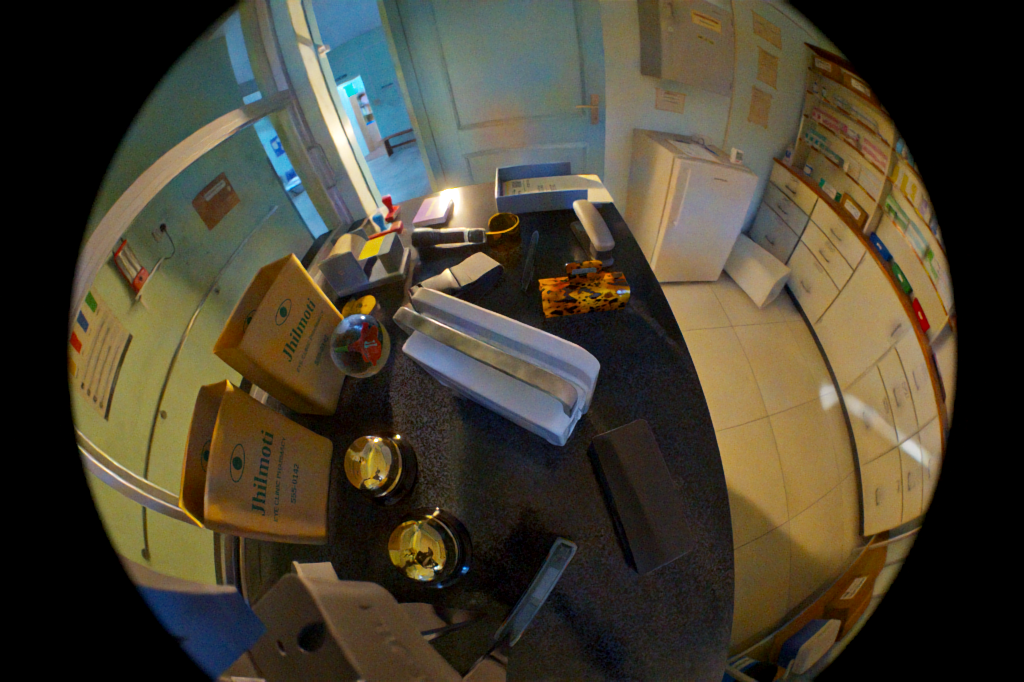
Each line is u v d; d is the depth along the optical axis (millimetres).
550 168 538
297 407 296
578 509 224
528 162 1346
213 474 110
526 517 226
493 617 173
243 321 228
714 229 1167
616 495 205
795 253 1189
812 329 1178
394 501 239
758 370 1169
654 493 199
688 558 175
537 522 222
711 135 1110
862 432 604
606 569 188
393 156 4377
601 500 225
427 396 308
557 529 216
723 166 861
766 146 1009
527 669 135
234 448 141
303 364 261
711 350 1290
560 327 335
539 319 346
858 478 562
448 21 596
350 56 2437
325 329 303
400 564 173
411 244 487
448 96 977
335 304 429
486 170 1386
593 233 360
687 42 504
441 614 106
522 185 532
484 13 573
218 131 143
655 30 525
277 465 188
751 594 564
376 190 643
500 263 415
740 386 1148
